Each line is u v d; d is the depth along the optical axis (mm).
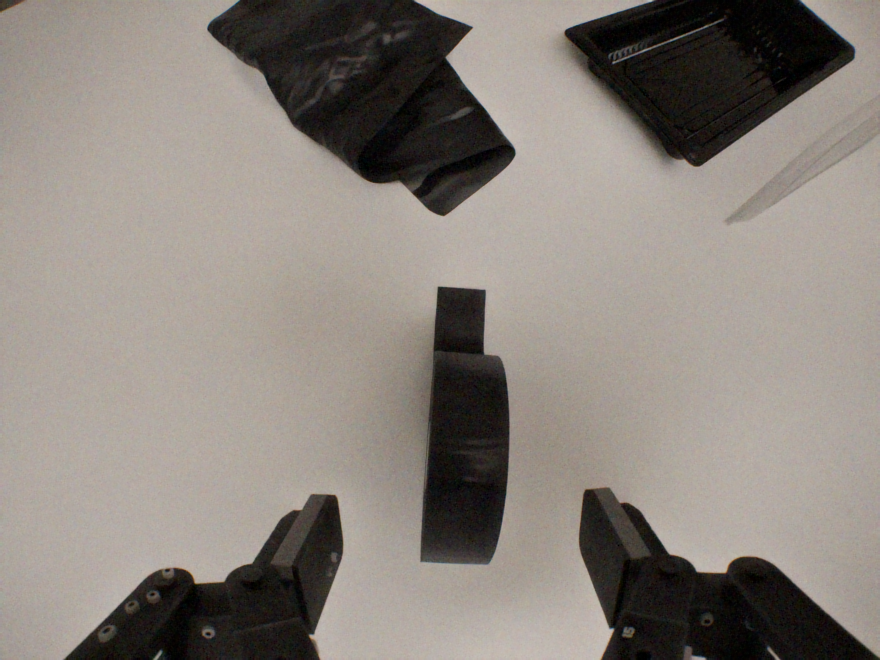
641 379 236
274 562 91
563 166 263
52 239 241
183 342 231
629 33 280
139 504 209
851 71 308
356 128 237
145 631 64
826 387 239
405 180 254
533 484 222
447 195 252
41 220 244
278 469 218
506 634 203
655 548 95
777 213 266
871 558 215
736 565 76
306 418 225
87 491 208
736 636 70
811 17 278
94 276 237
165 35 283
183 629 74
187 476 215
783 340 245
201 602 79
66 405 218
